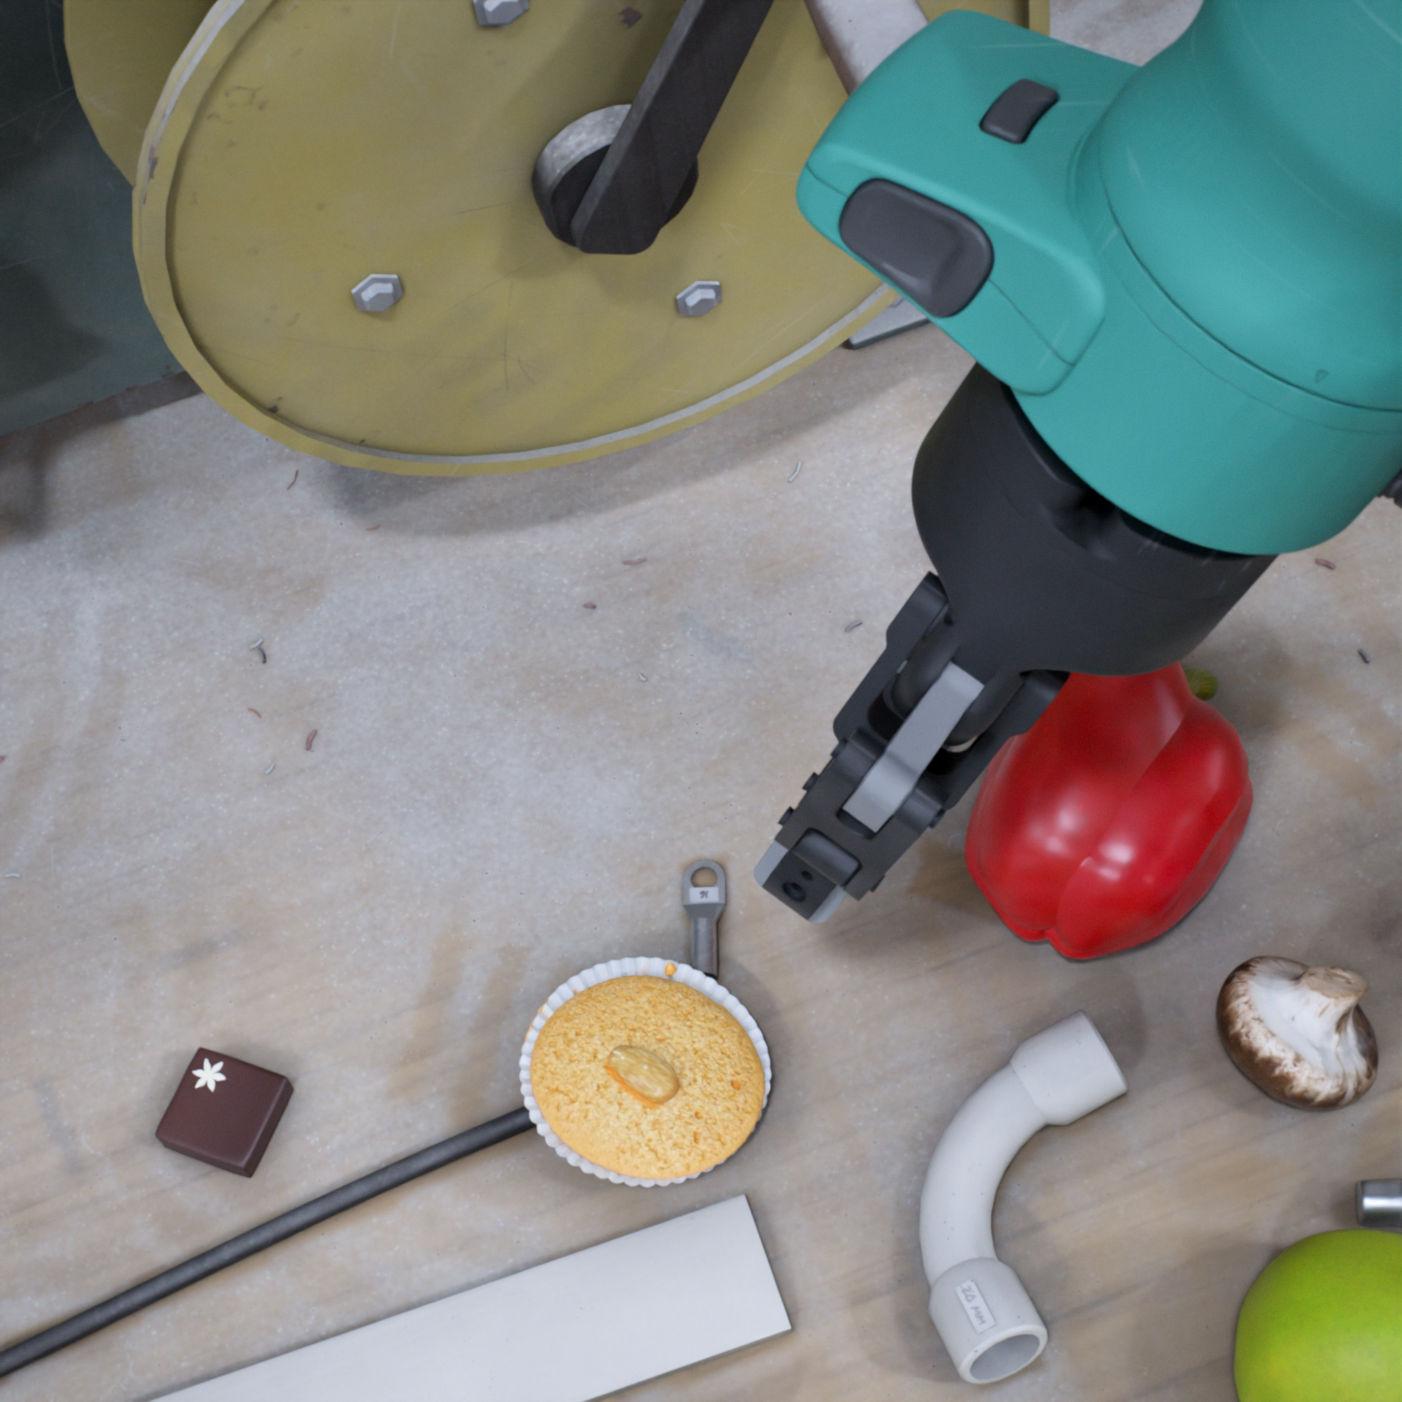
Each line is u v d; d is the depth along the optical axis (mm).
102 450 936
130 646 896
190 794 867
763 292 794
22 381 886
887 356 922
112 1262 795
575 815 850
